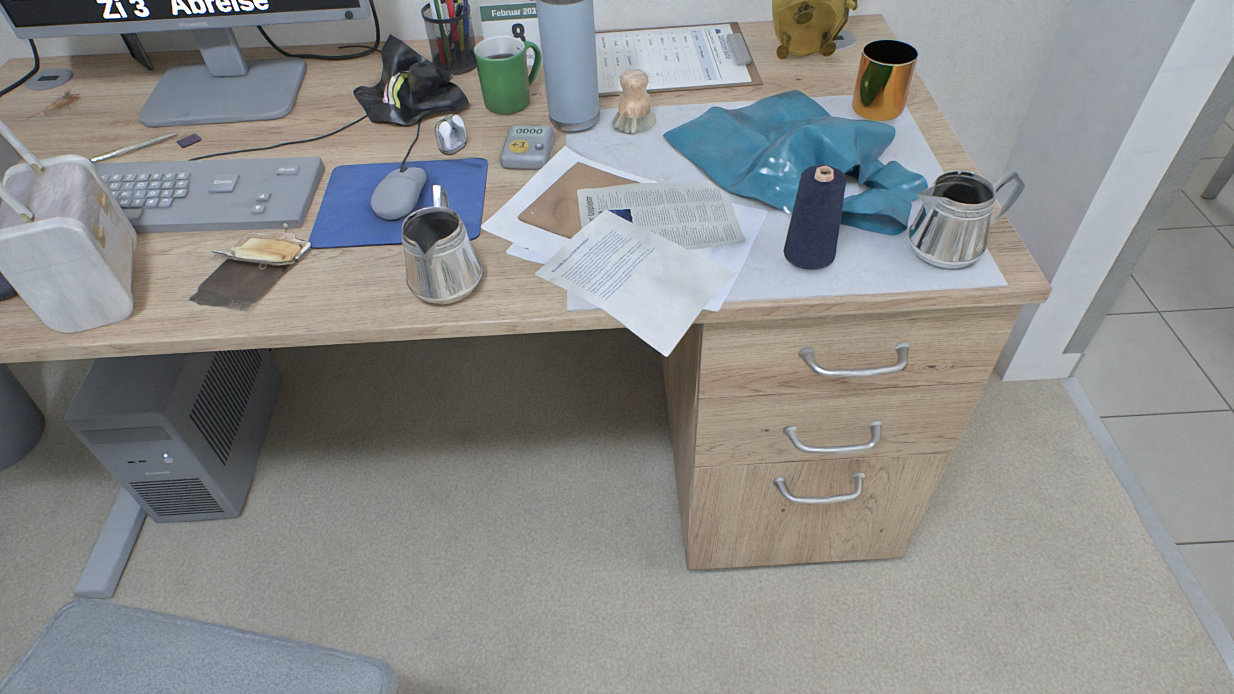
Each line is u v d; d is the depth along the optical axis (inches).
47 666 37.83
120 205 43.28
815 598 57.85
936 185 38.09
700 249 40.21
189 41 57.02
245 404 65.64
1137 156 54.04
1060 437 66.88
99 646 38.33
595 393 71.78
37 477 67.54
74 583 60.72
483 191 44.22
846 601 57.63
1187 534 60.48
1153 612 56.45
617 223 41.56
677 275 38.87
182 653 37.82
